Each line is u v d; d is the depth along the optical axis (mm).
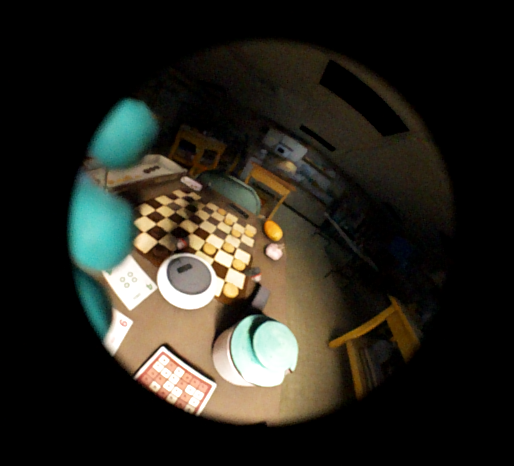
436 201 1166
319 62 741
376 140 1446
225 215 498
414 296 2597
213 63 1403
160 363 96
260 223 620
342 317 1529
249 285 310
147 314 141
